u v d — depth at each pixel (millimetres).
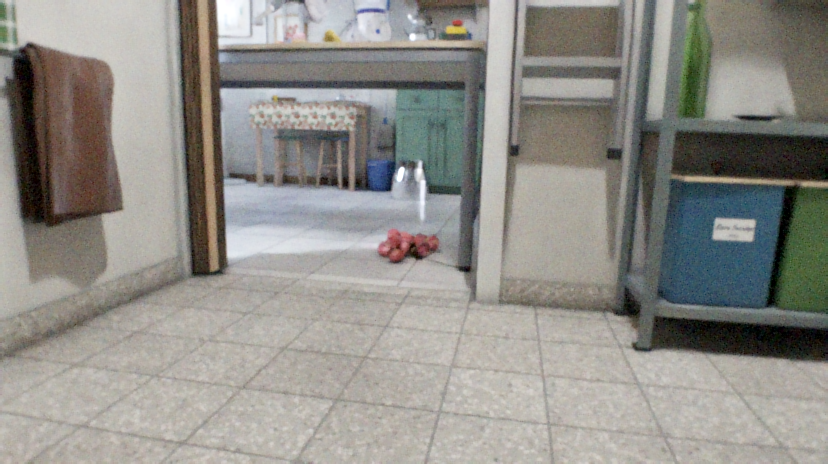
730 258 1212
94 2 1338
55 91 1131
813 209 1165
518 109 1396
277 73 2794
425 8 4455
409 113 4257
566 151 1494
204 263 1791
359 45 1864
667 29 1387
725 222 1198
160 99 1629
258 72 2759
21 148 1149
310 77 2979
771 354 1256
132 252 1548
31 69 1139
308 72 2718
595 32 1421
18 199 1163
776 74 1357
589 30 1423
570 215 1526
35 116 1101
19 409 924
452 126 4216
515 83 1387
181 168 1727
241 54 1963
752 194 1178
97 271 1414
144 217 1591
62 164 1166
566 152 1495
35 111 1099
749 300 1223
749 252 1203
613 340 1331
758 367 1182
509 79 1475
